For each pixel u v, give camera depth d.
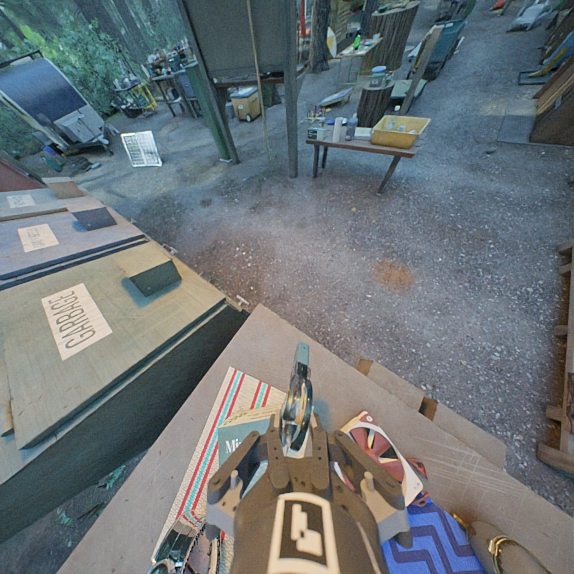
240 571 0.052
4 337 0.364
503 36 3.244
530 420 0.862
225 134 2.358
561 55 2.136
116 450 0.421
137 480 0.326
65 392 0.304
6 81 3.288
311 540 0.052
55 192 0.964
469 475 0.252
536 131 1.737
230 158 2.859
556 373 0.923
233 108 3.672
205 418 0.355
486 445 0.403
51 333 0.382
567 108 1.503
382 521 0.079
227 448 0.265
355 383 0.335
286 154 2.602
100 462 0.392
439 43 2.542
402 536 0.080
